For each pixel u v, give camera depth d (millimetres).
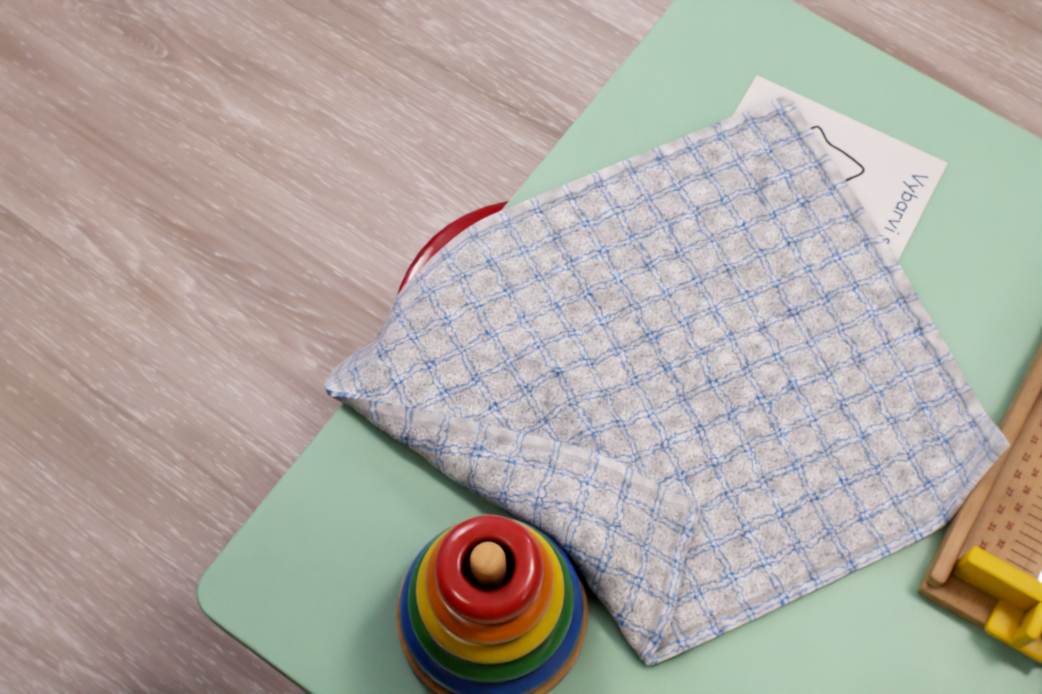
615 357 887
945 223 935
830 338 893
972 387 887
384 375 878
